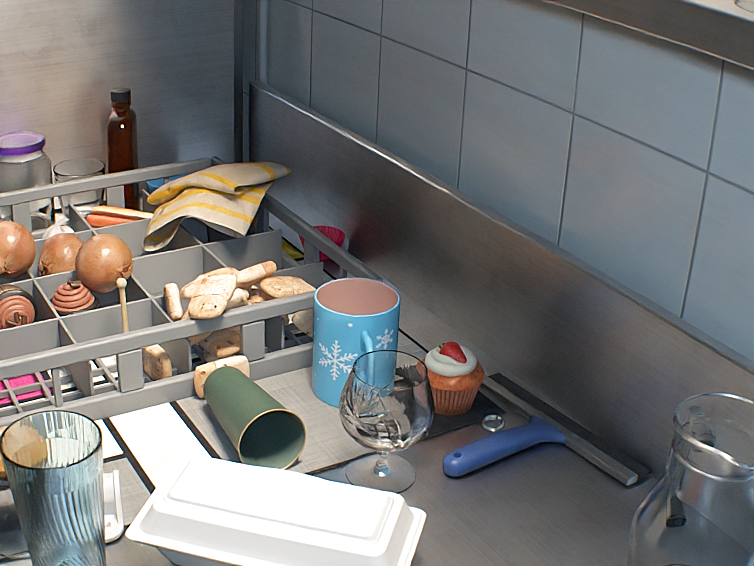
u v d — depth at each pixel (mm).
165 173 1605
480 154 1298
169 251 1390
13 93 1564
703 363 984
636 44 1023
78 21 1570
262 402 1064
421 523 929
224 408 1091
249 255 1456
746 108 916
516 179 1245
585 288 1120
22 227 1299
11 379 1210
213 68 1723
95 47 1602
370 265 1523
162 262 1390
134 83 1662
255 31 1783
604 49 1066
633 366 1076
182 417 1156
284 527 875
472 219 1280
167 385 1171
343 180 1542
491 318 1286
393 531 882
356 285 1216
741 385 944
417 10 1350
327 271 1511
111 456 1082
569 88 1128
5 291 1255
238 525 879
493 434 1107
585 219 1151
